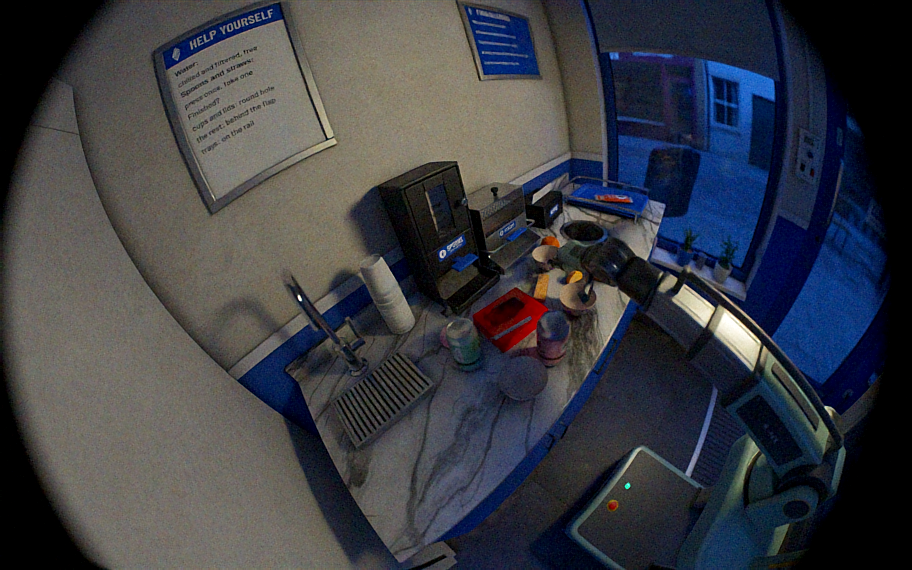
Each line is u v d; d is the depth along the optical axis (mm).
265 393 598
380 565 358
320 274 613
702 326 235
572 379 466
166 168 268
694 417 829
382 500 365
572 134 1115
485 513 672
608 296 598
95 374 91
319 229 570
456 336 488
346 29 373
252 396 541
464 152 761
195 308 410
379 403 520
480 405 484
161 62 133
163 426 182
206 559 83
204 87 246
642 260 338
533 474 985
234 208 414
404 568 406
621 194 988
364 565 321
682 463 696
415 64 528
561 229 894
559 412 423
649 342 1292
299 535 273
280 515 282
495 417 455
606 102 911
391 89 528
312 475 515
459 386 531
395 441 462
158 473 119
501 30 614
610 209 894
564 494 857
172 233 327
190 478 168
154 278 317
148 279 305
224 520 165
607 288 619
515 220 816
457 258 702
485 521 861
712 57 303
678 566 116
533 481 958
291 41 313
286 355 616
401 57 495
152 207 273
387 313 648
